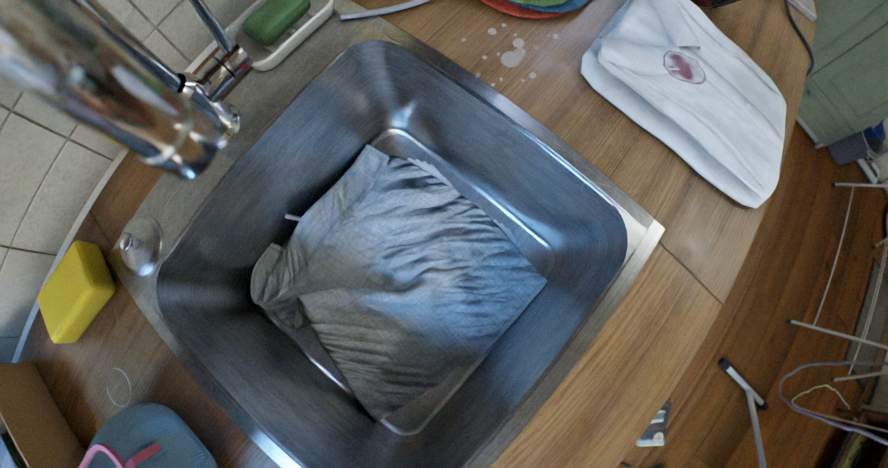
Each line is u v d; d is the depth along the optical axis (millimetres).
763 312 1183
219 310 397
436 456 348
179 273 337
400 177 487
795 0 364
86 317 279
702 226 315
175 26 284
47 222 269
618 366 295
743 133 302
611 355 297
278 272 483
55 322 256
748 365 1151
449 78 335
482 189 511
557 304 387
